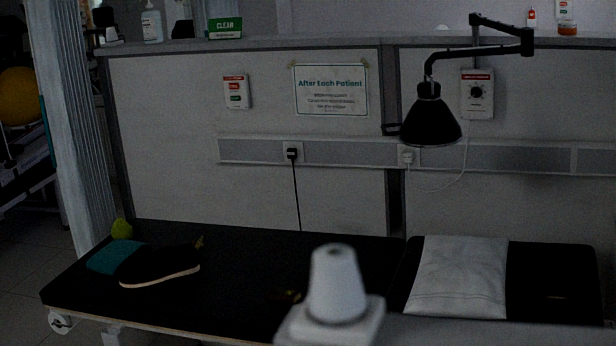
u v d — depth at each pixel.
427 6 4.039
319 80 2.420
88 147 2.713
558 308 1.842
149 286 2.221
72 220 2.724
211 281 2.229
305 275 2.219
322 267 0.595
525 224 2.365
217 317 2.007
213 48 2.502
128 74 2.693
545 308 1.852
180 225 2.690
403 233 2.541
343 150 2.444
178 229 2.653
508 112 2.238
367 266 2.236
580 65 2.094
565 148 2.164
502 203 2.366
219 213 2.795
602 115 2.127
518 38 2.118
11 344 3.127
